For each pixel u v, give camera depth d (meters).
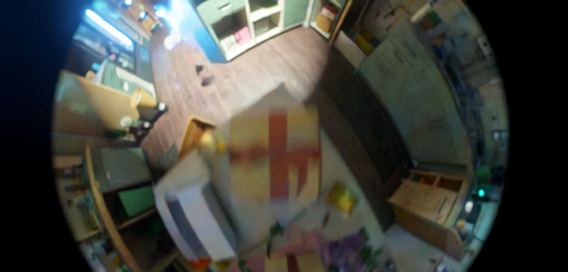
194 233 0.303
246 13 0.828
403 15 0.570
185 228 0.281
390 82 0.919
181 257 0.780
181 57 1.339
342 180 0.340
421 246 0.552
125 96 0.694
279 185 0.234
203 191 0.265
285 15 1.040
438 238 0.380
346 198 0.265
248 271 0.274
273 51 1.323
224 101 1.268
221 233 0.239
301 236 0.324
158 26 1.463
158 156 1.213
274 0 0.893
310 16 1.164
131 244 0.534
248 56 1.318
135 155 0.976
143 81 1.052
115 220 0.524
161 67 1.334
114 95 0.568
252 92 1.275
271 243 0.322
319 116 1.252
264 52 1.322
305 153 0.202
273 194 0.232
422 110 0.726
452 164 0.580
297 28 1.364
